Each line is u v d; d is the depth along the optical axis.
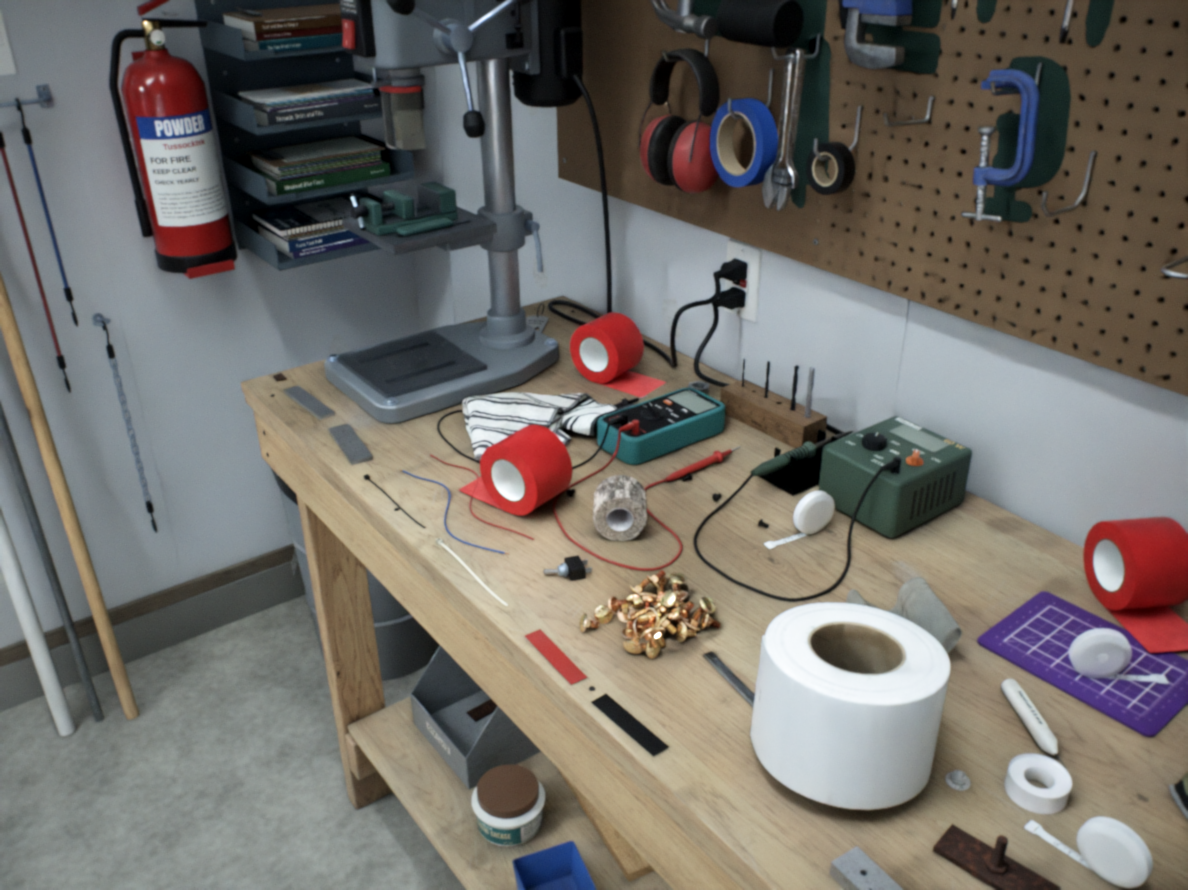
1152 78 0.997
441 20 1.374
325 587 1.785
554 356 1.681
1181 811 0.875
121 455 2.247
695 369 1.584
